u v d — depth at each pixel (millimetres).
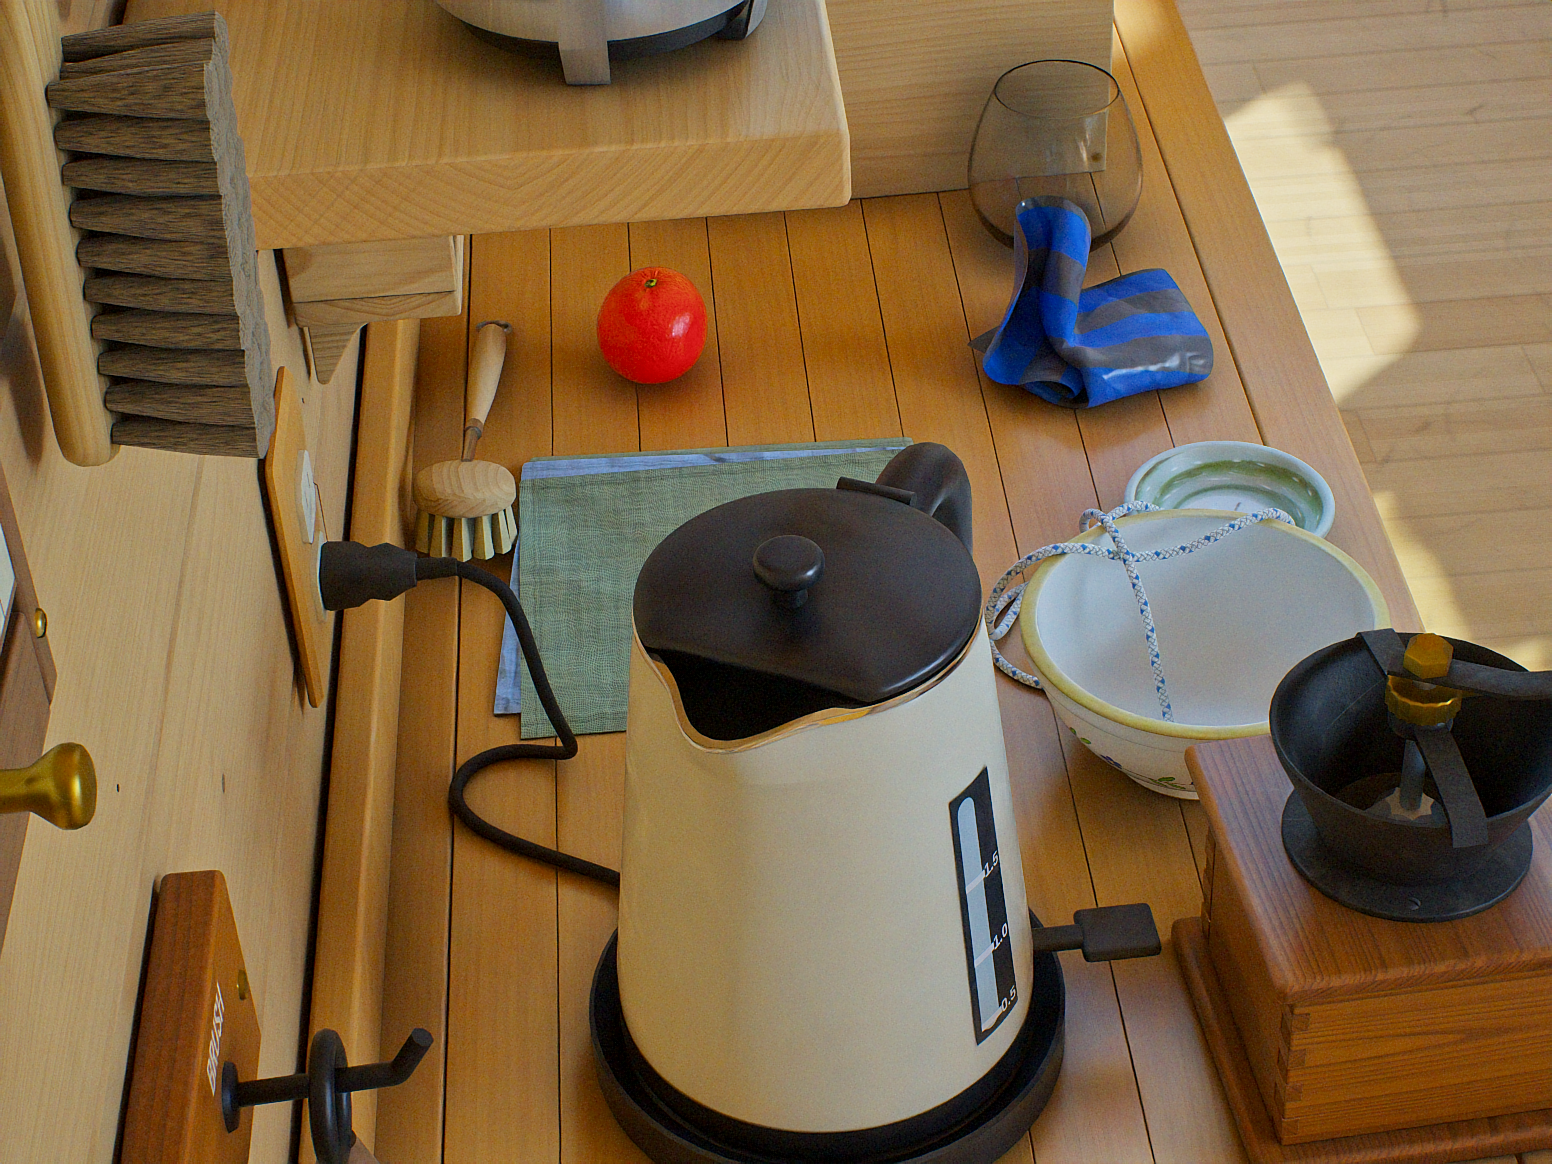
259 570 1026
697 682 1048
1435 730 969
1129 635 1235
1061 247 1420
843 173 760
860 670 920
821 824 938
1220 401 1414
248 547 1005
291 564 1062
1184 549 1211
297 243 761
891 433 1405
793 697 1077
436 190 754
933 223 1561
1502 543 2774
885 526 977
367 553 1110
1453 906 981
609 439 1412
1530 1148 1027
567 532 1347
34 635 606
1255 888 997
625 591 1310
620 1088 1045
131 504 801
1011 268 1521
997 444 1394
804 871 948
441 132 761
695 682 1047
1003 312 1487
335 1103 790
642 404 1435
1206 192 1574
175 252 644
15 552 594
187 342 658
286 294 1153
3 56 613
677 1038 1014
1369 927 980
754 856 946
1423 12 3652
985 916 993
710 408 1430
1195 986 1089
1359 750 1029
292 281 1132
